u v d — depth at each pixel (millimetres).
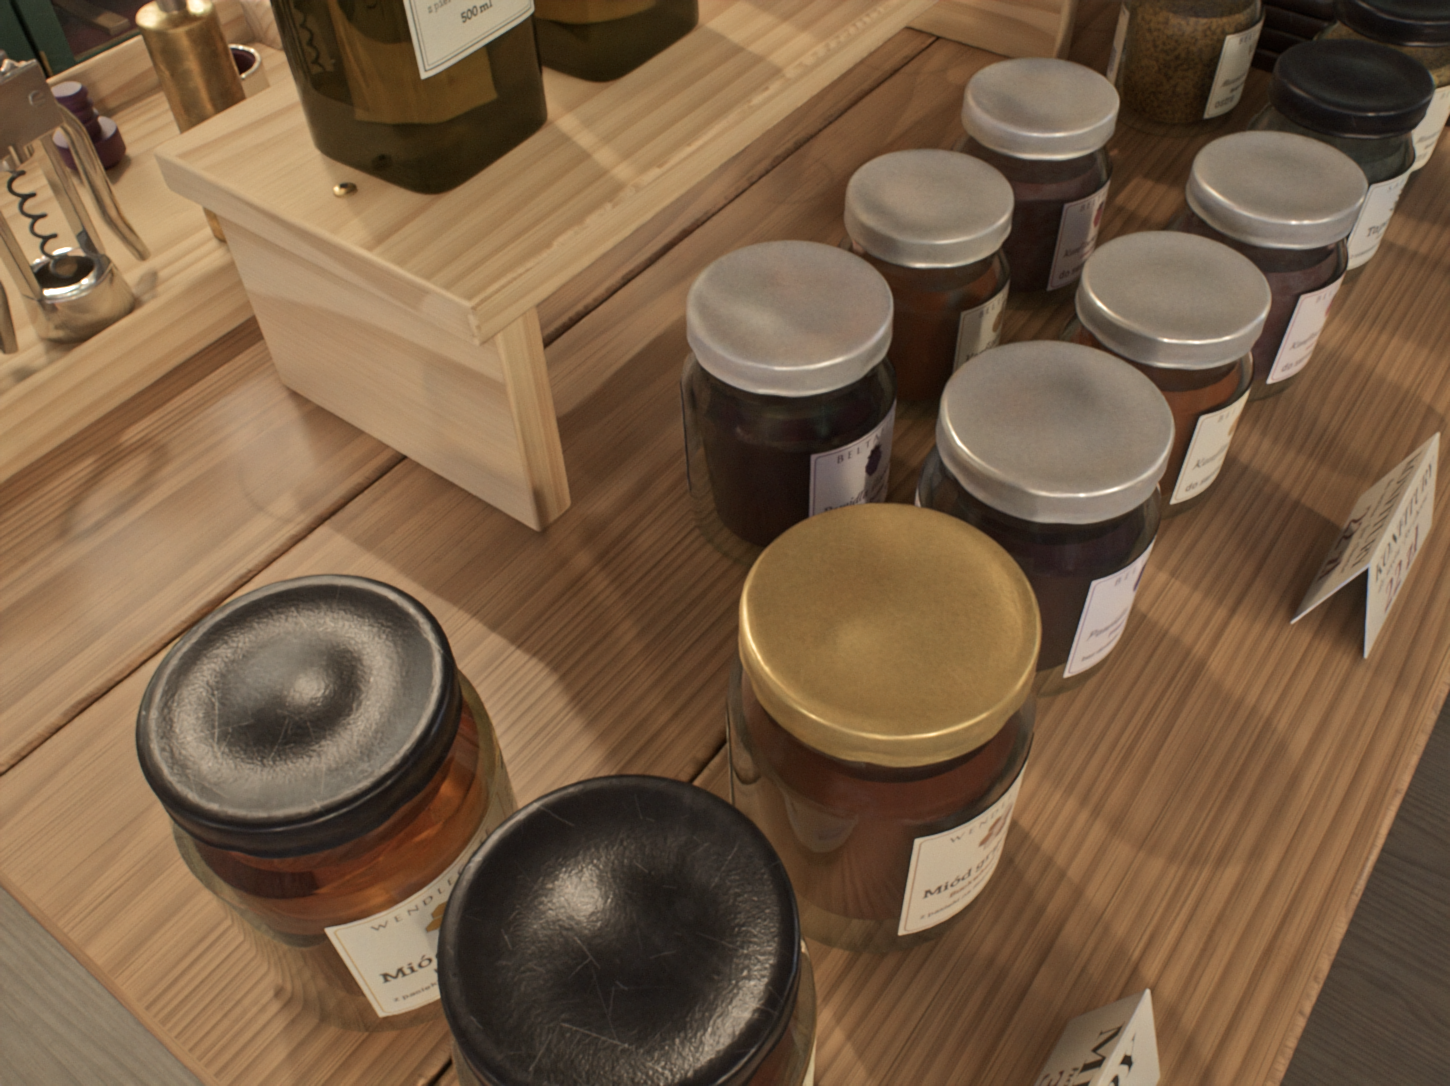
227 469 466
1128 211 562
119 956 340
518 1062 216
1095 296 390
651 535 438
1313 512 437
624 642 407
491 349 379
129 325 480
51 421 469
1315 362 490
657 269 543
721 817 247
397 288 369
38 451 470
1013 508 330
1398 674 390
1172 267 399
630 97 426
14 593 428
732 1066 215
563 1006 223
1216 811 360
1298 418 469
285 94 434
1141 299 390
